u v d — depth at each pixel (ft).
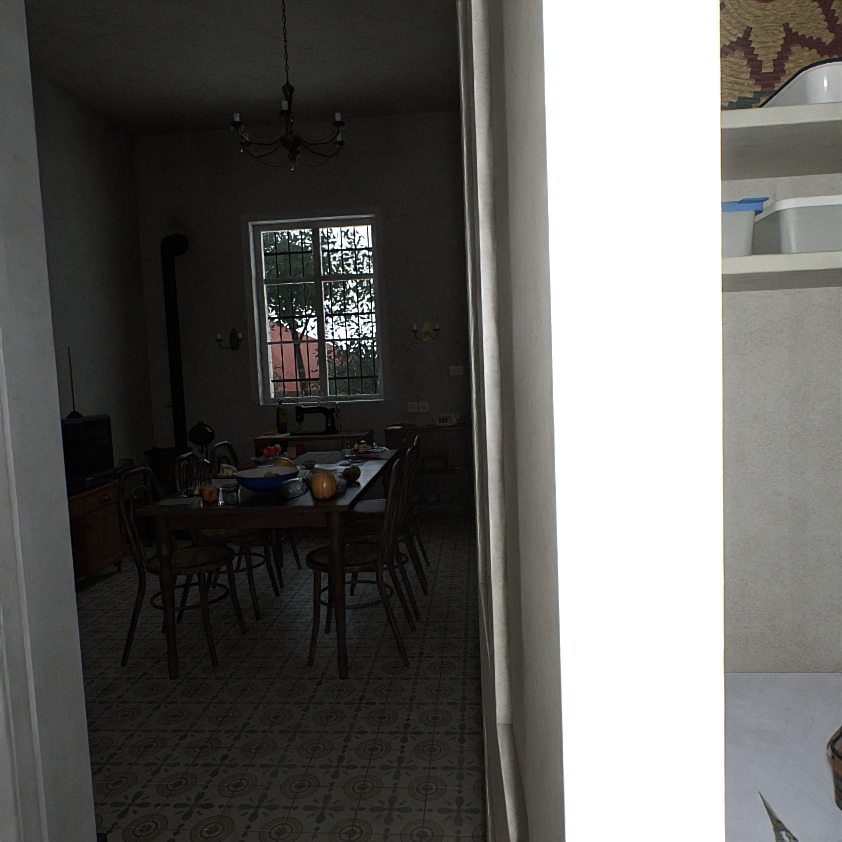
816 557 3.216
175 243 18.227
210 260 18.690
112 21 12.584
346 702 8.410
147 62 14.285
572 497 0.521
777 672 2.992
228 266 18.658
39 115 14.628
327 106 17.099
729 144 2.560
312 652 9.378
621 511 0.520
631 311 0.507
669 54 0.490
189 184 18.562
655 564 0.522
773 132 2.441
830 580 3.220
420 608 11.551
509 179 0.813
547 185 0.507
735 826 2.025
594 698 0.533
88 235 16.331
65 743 4.128
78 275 15.859
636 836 0.541
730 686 2.874
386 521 9.143
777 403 3.173
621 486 0.518
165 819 6.338
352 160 18.108
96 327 16.533
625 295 0.506
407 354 18.417
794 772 2.272
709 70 0.489
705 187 0.496
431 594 12.232
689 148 0.495
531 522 0.714
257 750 7.436
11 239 3.806
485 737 3.065
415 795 6.533
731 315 3.158
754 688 2.848
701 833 0.538
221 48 13.810
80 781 4.264
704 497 0.515
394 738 7.550
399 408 18.564
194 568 9.467
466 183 2.864
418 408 18.516
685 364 0.508
